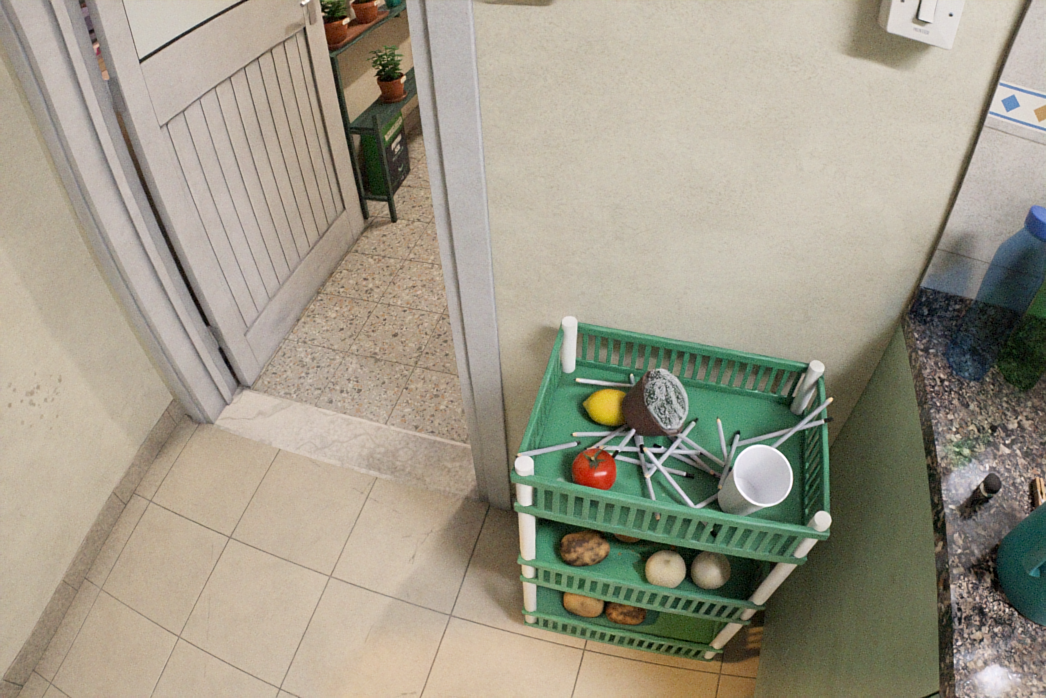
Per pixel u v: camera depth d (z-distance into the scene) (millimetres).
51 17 901
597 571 1068
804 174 716
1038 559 402
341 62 2344
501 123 799
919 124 607
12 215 1061
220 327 1690
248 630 1331
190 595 1388
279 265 1955
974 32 498
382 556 1485
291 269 2023
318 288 2207
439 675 1265
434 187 904
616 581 955
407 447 1717
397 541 1515
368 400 1847
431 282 2220
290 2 1637
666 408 851
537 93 752
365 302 2161
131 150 1406
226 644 1299
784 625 1050
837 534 910
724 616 965
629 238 875
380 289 2207
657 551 1088
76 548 1371
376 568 1461
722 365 952
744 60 638
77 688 1157
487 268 980
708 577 990
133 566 1435
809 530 703
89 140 1114
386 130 2454
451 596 1406
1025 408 646
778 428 935
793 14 576
